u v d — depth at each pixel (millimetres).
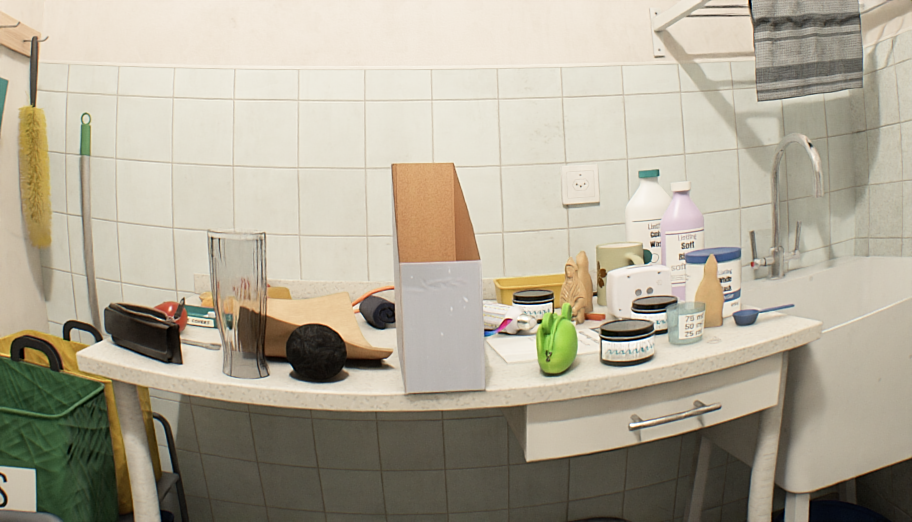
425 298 729
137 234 1297
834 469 754
